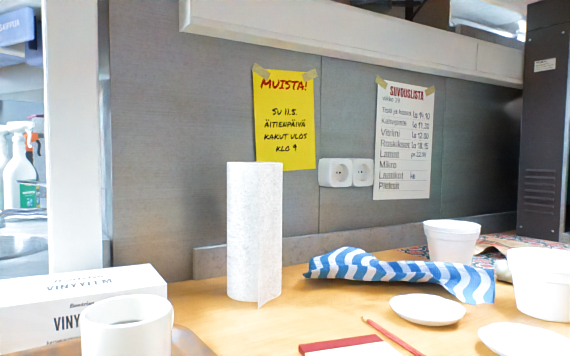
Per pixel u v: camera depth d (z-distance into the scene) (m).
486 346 0.515
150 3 0.715
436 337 0.539
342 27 0.867
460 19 4.135
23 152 1.190
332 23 0.852
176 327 0.515
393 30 0.945
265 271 0.653
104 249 0.702
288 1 0.794
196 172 0.777
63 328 0.499
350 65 0.959
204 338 0.530
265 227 0.648
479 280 0.704
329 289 0.729
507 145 1.319
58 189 0.611
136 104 0.712
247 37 0.779
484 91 1.237
